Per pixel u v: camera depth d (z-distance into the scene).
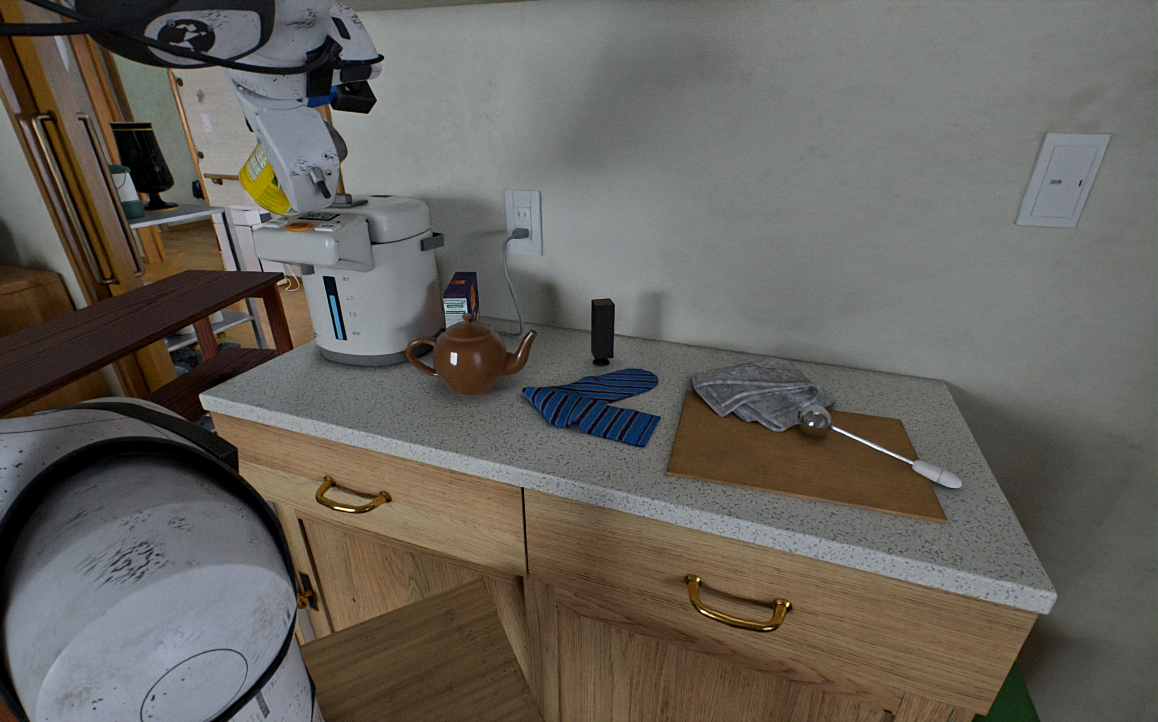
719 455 0.665
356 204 0.832
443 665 0.586
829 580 0.564
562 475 0.634
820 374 0.878
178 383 1.487
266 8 0.360
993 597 0.502
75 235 1.508
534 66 0.886
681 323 0.979
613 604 0.726
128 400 0.355
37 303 1.533
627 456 0.669
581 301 1.031
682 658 0.734
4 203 1.535
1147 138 0.669
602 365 0.900
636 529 0.627
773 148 0.815
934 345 0.849
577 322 1.052
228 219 2.021
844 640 0.589
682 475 0.631
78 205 1.500
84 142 1.434
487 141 0.966
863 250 0.829
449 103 0.961
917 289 0.825
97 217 1.493
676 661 0.740
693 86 0.818
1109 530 0.871
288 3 0.379
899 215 0.794
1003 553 0.525
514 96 0.917
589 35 0.839
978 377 0.846
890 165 0.773
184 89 3.764
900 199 0.785
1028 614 0.504
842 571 0.554
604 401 0.787
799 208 0.836
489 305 1.107
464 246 1.071
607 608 0.733
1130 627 0.923
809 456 0.664
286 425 0.765
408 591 0.926
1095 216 0.717
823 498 0.592
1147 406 0.784
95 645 0.204
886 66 0.729
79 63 3.984
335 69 0.447
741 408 0.746
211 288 1.440
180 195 5.872
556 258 1.012
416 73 0.960
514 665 0.586
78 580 0.217
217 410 0.808
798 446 0.683
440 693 0.558
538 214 0.980
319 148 0.496
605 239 0.964
